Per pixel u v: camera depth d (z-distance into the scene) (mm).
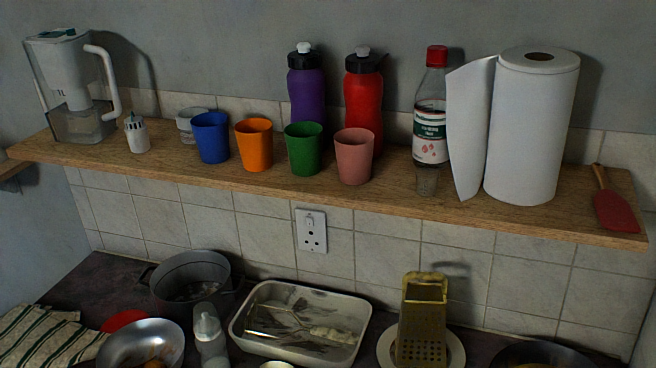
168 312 1213
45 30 1204
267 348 1133
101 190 1413
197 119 1012
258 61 1063
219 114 1019
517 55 783
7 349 1192
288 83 969
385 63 978
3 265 1761
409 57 957
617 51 841
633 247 759
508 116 786
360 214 1169
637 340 1093
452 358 1126
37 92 1311
